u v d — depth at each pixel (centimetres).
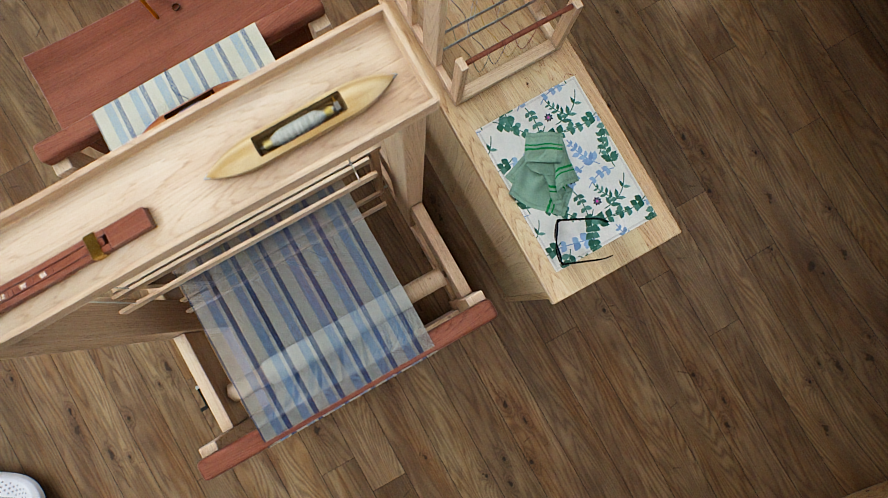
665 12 203.0
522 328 195.6
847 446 193.4
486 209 146.3
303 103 70.9
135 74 145.6
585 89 131.4
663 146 199.8
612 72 201.5
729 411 194.0
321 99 68.5
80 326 98.0
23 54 201.1
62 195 69.9
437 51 121.2
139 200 70.0
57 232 69.7
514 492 192.0
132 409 193.3
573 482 192.3
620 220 129.4
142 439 192.6
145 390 193.7
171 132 70.3
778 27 202.8
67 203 70.0
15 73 200.6
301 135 69.1
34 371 193.9
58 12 202.1
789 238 197.9
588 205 129.6
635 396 194.2
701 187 199.0
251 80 68.9
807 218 198.4
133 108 123.9
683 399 194.2
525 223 129.3
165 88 124.2
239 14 146.7
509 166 130.1
